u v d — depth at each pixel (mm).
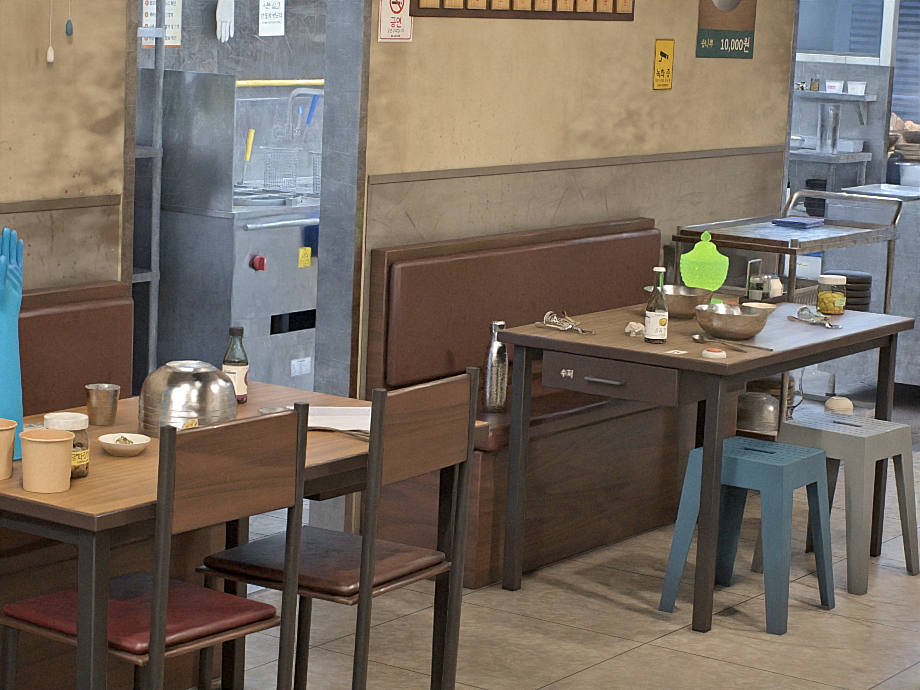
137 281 7750
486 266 6700
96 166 5425
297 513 4291
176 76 7788
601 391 6036
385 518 6440
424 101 6498
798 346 6154
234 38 8693
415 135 6483
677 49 7665
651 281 7528
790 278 7441
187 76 7761
